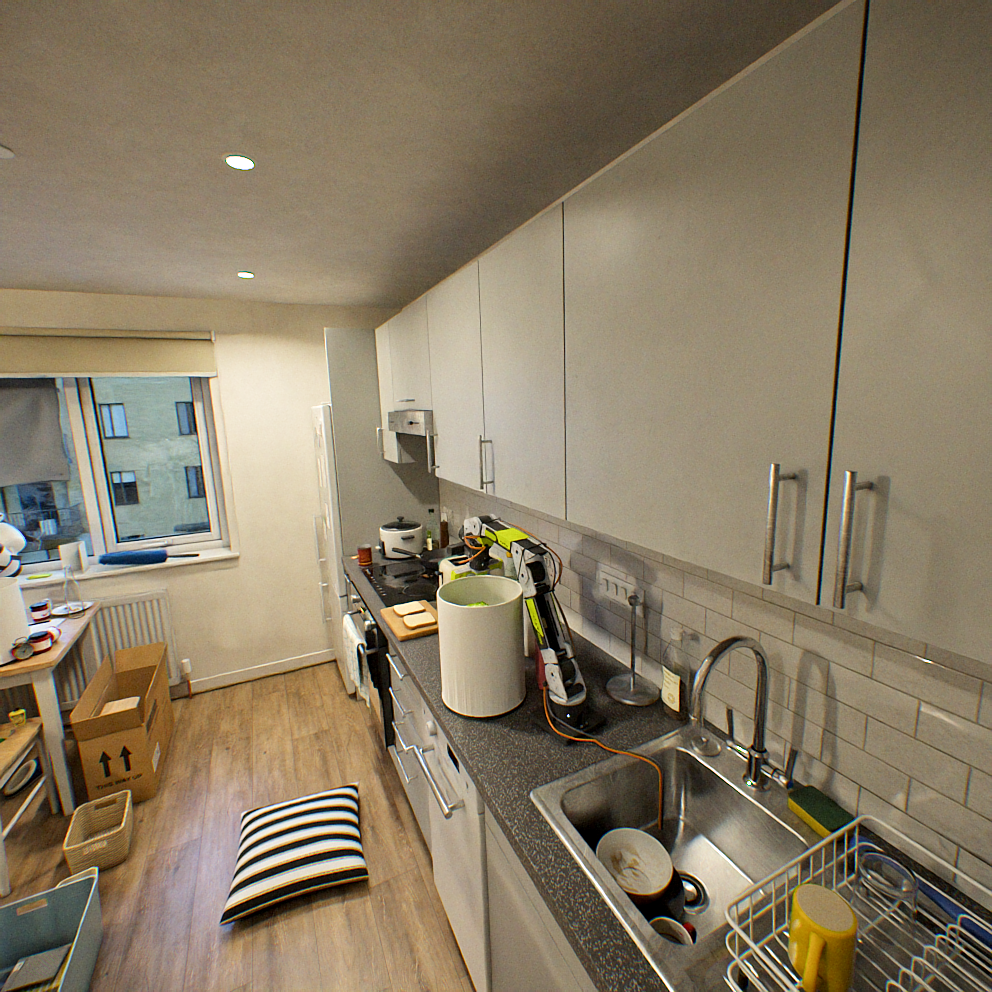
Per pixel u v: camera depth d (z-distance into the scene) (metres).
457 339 1.691
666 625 1.384
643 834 1.065
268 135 1.203
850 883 0.846
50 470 2.813
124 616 2.837
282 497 3.202
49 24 0.843
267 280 2.518
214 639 3.144
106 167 1.329
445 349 1.801
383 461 2.854
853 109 0.568
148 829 2.110
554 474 1.225
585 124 1.204
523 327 1.285
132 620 2.856
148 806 2.235
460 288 1.623
